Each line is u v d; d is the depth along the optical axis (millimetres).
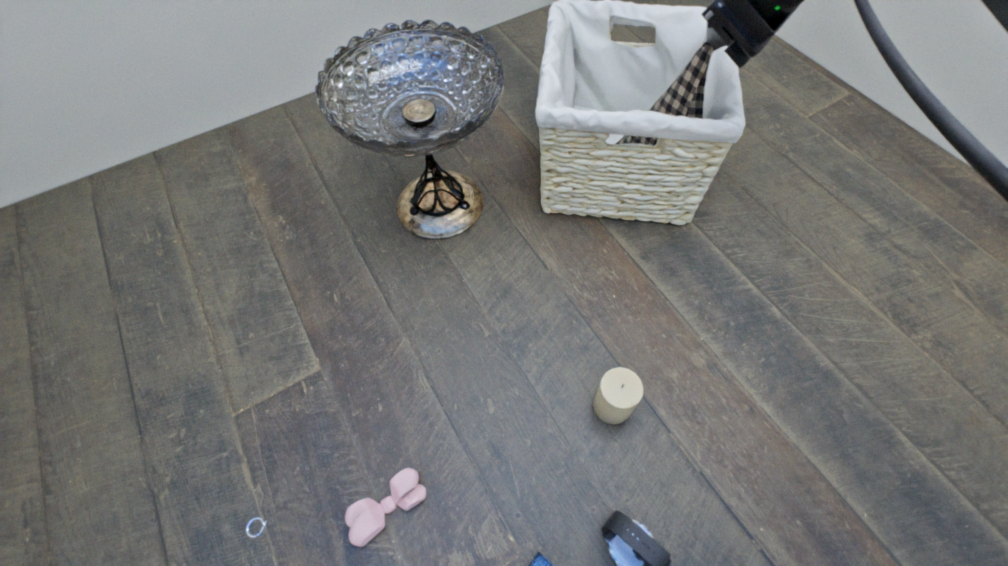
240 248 766
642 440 607
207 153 873
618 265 738
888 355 657
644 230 770
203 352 677
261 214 800
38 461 606
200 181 839
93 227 792
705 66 583
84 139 806
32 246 775
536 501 573
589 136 635
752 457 594
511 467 593
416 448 606
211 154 871
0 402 646
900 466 586
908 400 626
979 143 195
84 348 683
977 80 765
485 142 875
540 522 562
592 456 598
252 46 834
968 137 198
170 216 801
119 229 789
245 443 613
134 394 648
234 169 852
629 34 1029
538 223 781
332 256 755
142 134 847
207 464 601
